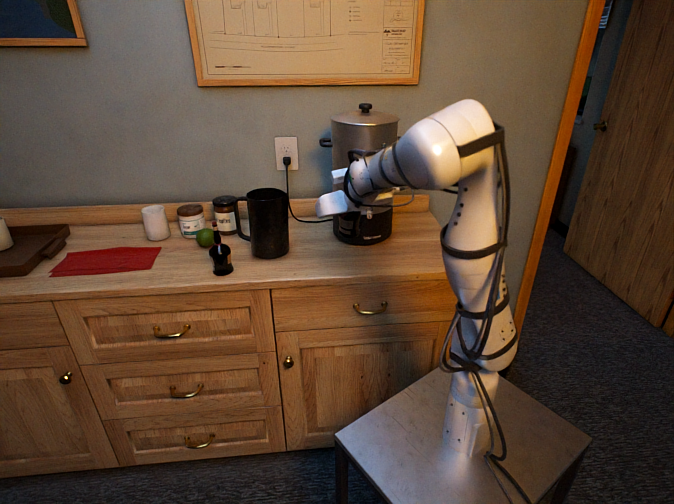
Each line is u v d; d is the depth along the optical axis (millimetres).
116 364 1281
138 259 1293
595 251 2806
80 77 1336
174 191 1546
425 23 1370
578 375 2028
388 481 829
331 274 1220
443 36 1395
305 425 1508
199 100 1407
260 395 1409
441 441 911
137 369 1299
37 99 1352
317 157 1544
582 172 3153
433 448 896
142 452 1482
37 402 1320
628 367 2078
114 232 1472
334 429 1542
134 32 1293
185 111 1419
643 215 2390
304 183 1586
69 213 1501
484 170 530
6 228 1338
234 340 1286
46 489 1511
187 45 1326
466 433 854
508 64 1460
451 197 1682
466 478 835
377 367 1408
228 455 1537
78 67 1322
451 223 618
